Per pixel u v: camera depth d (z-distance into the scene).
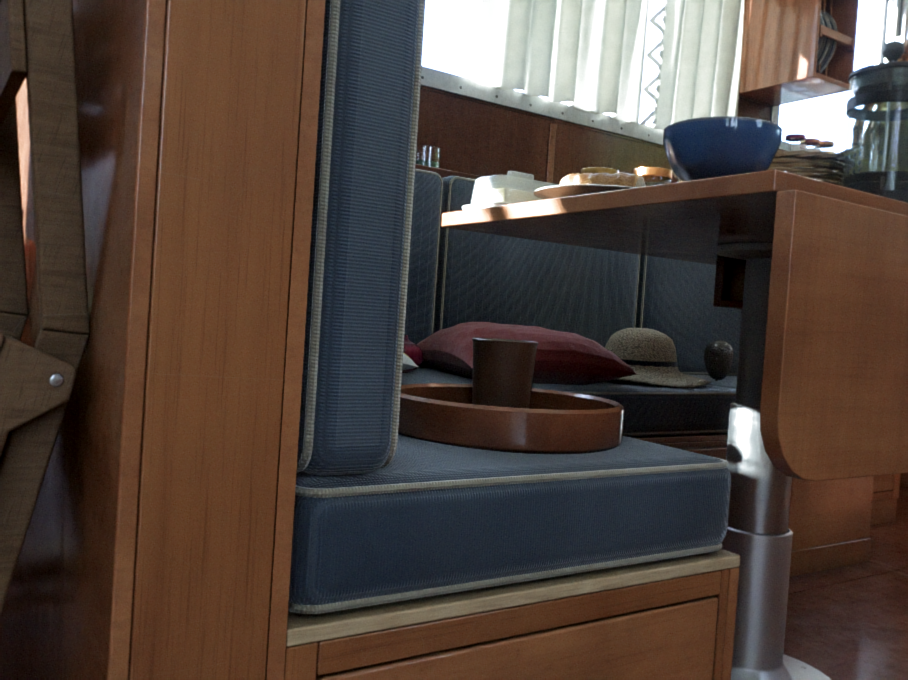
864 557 2.073
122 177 0.503
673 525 0.748
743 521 1.271
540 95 2.158
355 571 0.569
